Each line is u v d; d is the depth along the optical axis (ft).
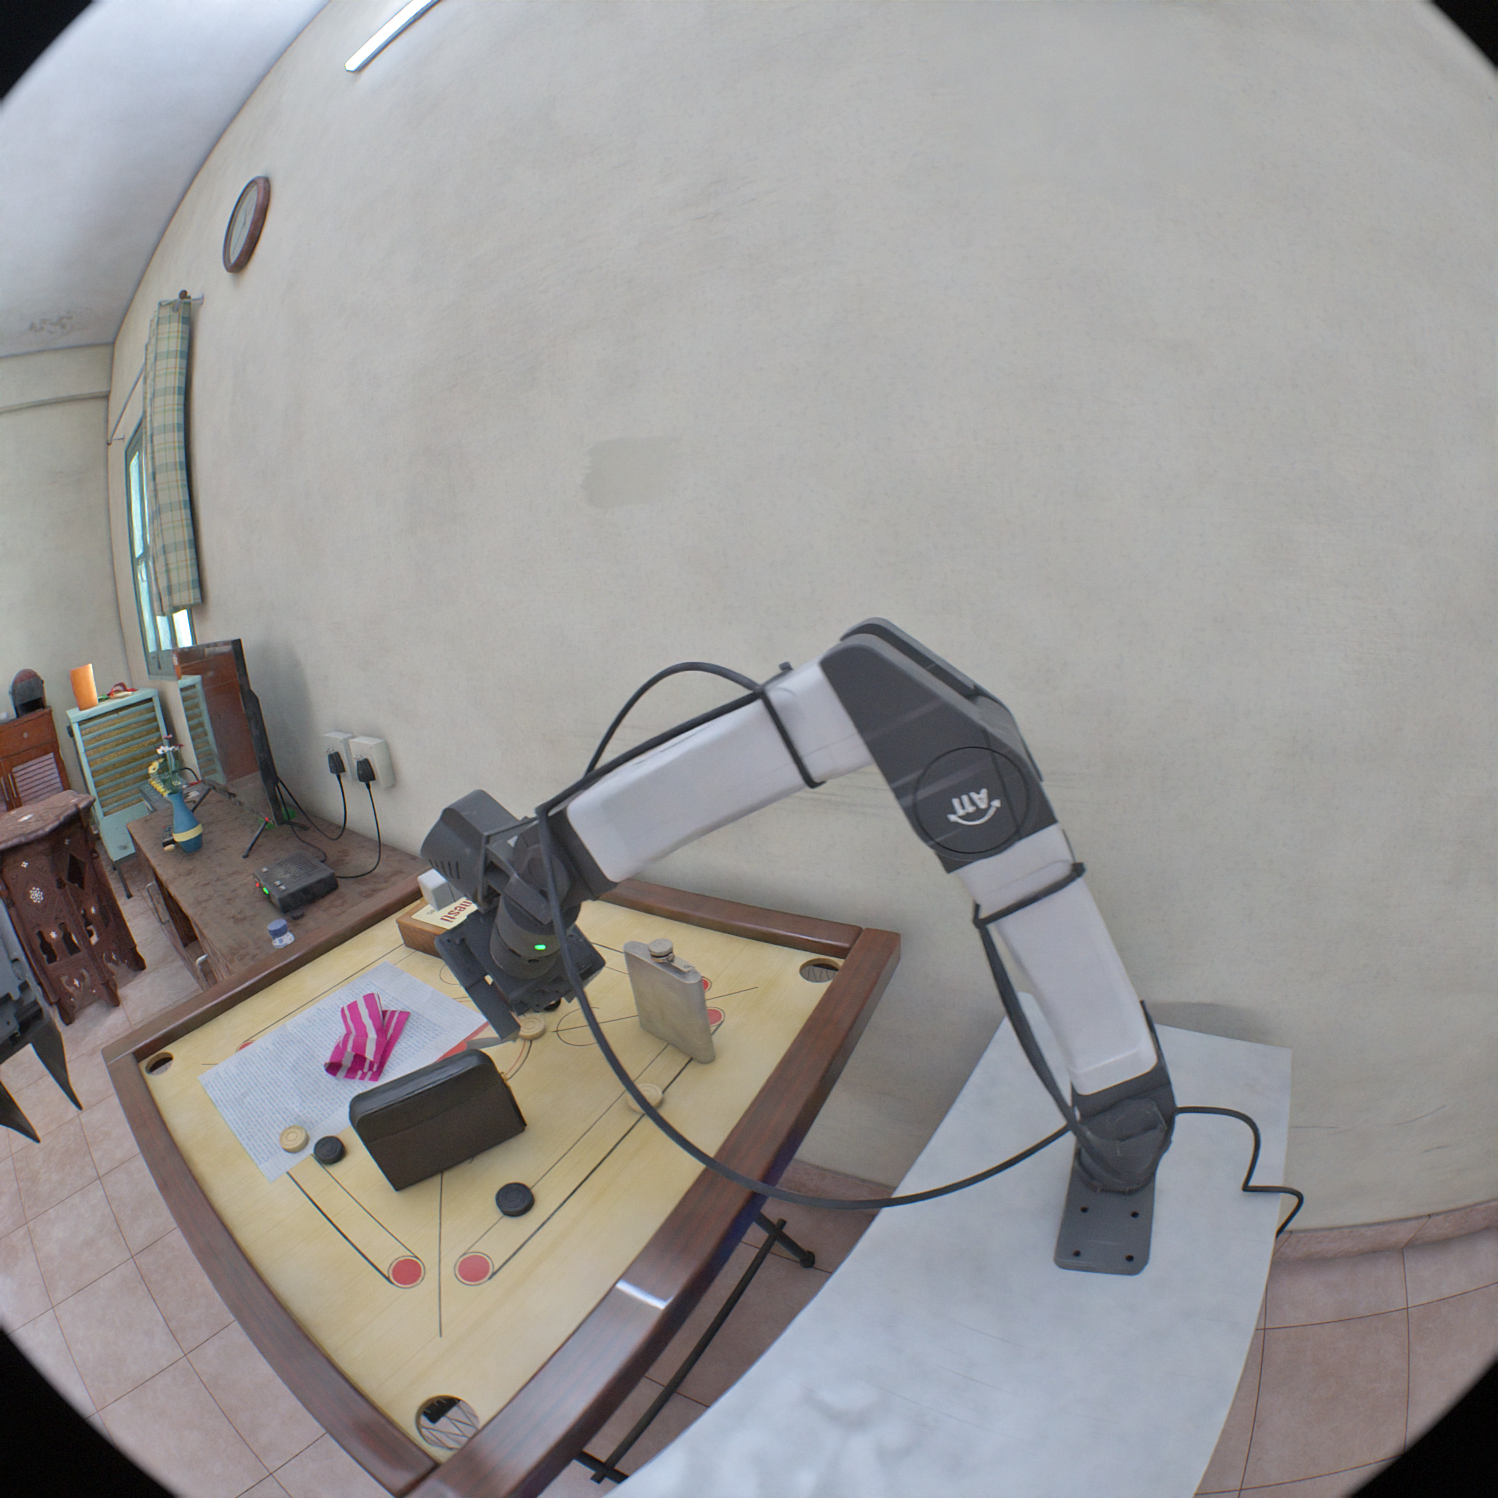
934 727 0.931
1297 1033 1.715
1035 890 1.020
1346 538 1.339
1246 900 1.743
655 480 2.340
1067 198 1.416
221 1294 0.699
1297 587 1.458
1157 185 1.268
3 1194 1.319
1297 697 1.533
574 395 2.399
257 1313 0.695
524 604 2.825
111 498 7.816
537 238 2.263
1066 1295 0.940
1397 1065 1.491
